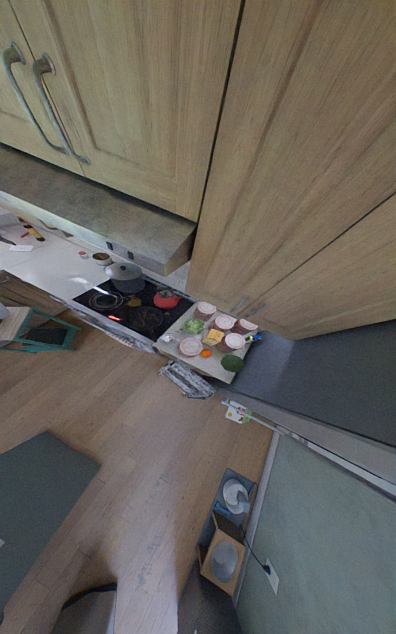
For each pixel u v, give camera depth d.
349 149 0.193
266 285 0.446
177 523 1.115
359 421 0.314
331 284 0.358
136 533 1.058
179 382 1.410
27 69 0.264
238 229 0.343
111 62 0.216
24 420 1.270
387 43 0.136
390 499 0.419
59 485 0.919
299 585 0.797
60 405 1.367
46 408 1.338
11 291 1.250
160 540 1.060
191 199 0.330
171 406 1.519
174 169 0.301
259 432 1.533
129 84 0.226
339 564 0.744
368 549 0.710
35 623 0.833
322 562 0.788
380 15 0.129
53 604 0.870
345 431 0.327
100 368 1.593
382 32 0.134
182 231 0.388
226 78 0.187
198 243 0.425
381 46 0.138
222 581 0.925
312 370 0.506
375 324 0.435
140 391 1.543
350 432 0.320
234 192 0.284
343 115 0.174
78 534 1.013
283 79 0.171
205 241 0.408
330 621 0.667
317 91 0.169
